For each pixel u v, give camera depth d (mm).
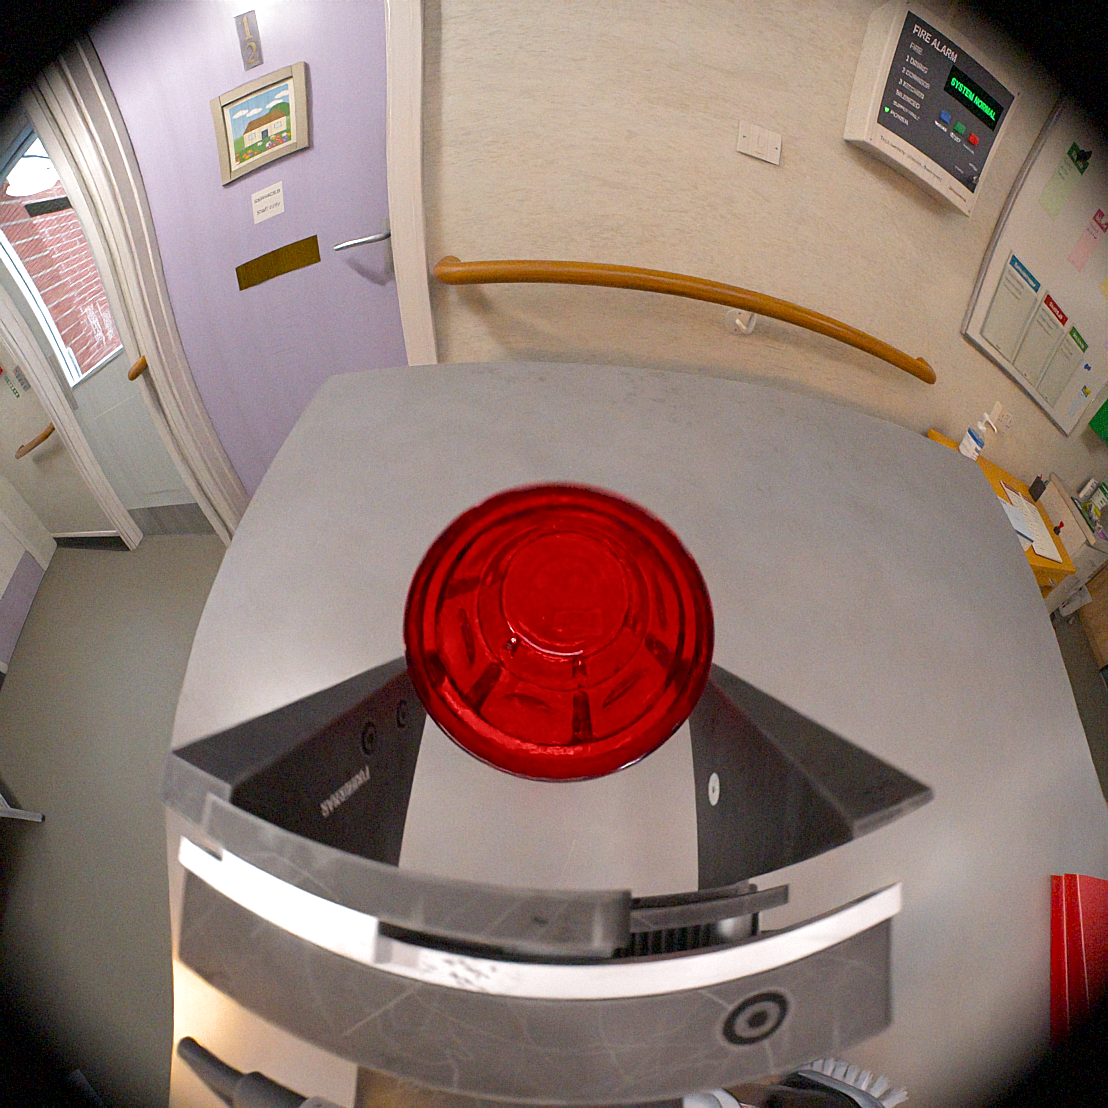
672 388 471
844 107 194
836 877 174
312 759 63
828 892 167
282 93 235
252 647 268
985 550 355
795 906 167
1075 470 595
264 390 953
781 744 63
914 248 398
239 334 782
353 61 230
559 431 411
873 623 293
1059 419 479
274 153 370
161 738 912
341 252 694
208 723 227
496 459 385
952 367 610
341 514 345
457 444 397
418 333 752
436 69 253
